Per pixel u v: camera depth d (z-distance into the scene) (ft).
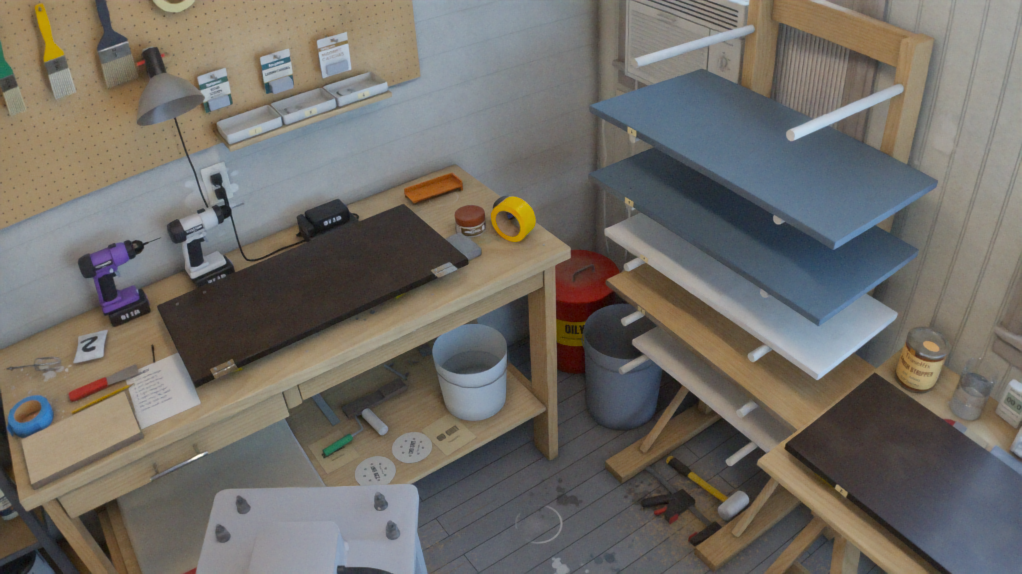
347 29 6.684
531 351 7.963
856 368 6.357
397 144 7.720
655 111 6.120
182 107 5.821
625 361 8.268
